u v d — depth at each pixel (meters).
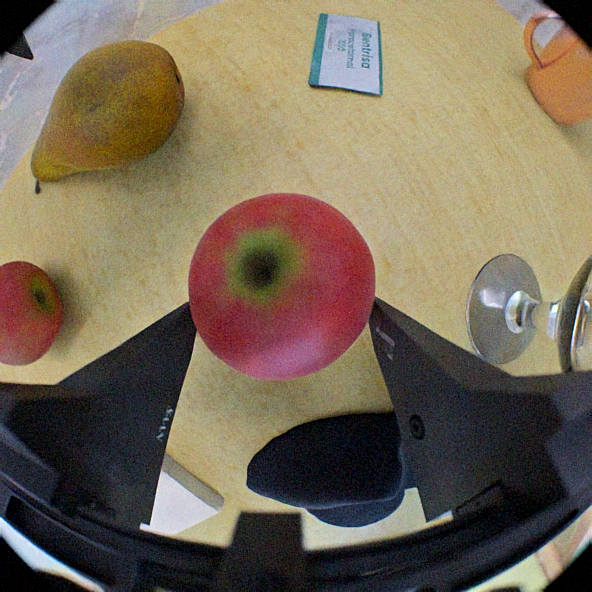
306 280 0.067
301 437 0.134
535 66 0.091
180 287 0.135
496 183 0.126
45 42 0.057
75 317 0.139
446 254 0.130
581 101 0.074
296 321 0.067
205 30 0.122
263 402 0.138
